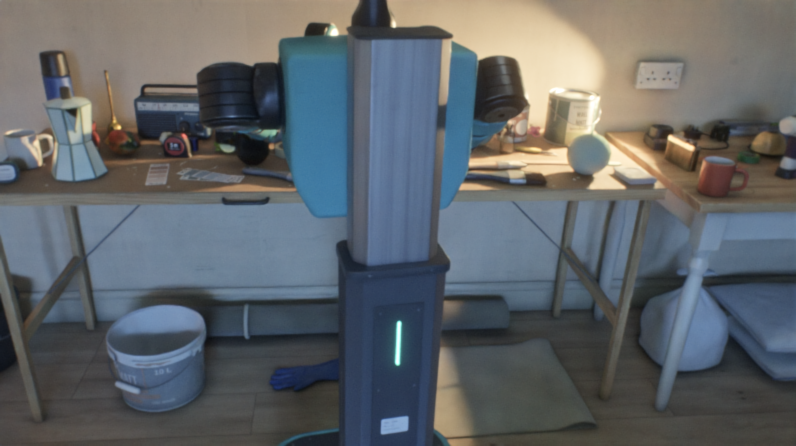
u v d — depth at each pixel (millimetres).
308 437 1569
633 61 2214
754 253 2595
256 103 1029
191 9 2022
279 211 2339
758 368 2290
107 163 1832
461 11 2094
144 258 2373
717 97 2296
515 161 1900
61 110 1629
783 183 1860
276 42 2086
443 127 945
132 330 2119
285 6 2041
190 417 1993
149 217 2306
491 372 2221
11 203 1633
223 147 1924
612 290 2591
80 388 2101
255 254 2405
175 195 1661
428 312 1043
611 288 2588
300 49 982
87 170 1709
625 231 2499
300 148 1003
